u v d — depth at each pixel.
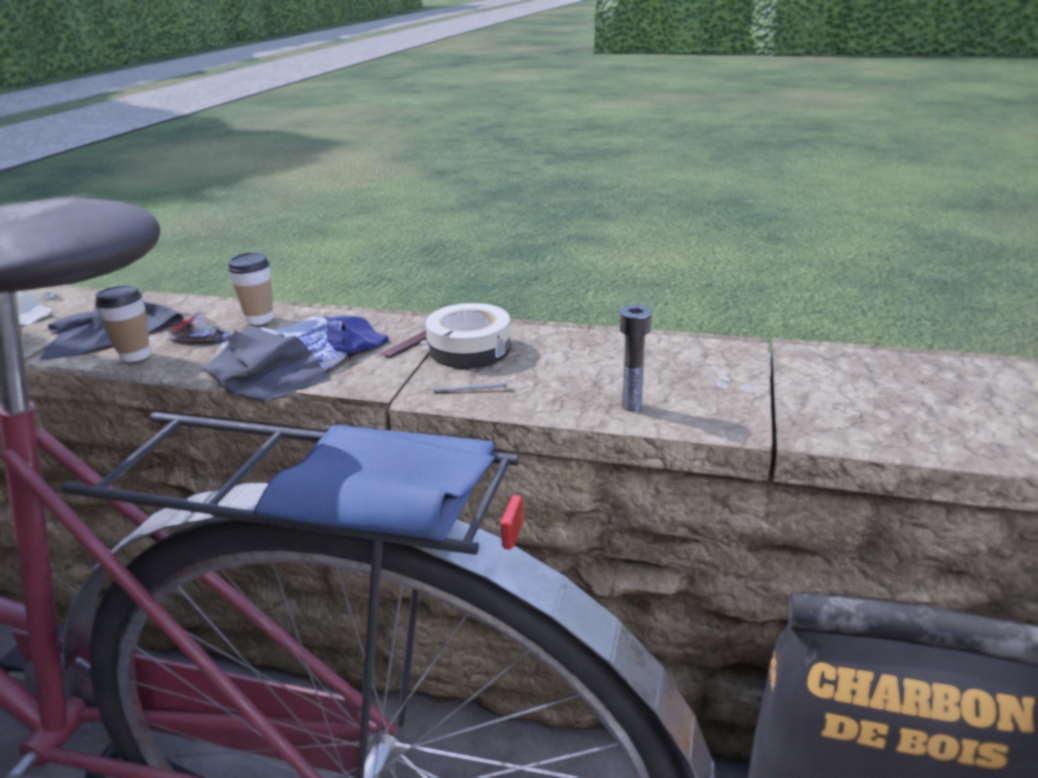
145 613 0.826
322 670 0.876
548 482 1.055
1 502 1.394
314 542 0.697
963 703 0.828
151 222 0.649
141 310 1.182
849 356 1.140
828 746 0.871
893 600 1.019
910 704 0.838
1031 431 0.954
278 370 1.124
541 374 1.127
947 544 0.960
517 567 0.677
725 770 1.233
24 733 1.339
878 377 1.082
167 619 0.773
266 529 0.711
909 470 0.907
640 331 0.966
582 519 1.089
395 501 0.595
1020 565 0.941
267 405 1.108
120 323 1.162
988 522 0.931
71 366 1.204
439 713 1.344
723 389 1.072
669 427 0.992
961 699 0.828
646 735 0.705
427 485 0.639
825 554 1.029
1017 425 0.967
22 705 0.979
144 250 0.627
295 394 1.109
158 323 1.309
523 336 1.241
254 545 0.717
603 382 1.101
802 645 0.874
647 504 1.038
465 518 1.125
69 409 1.234
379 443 0.704
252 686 0.938
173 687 0.981
